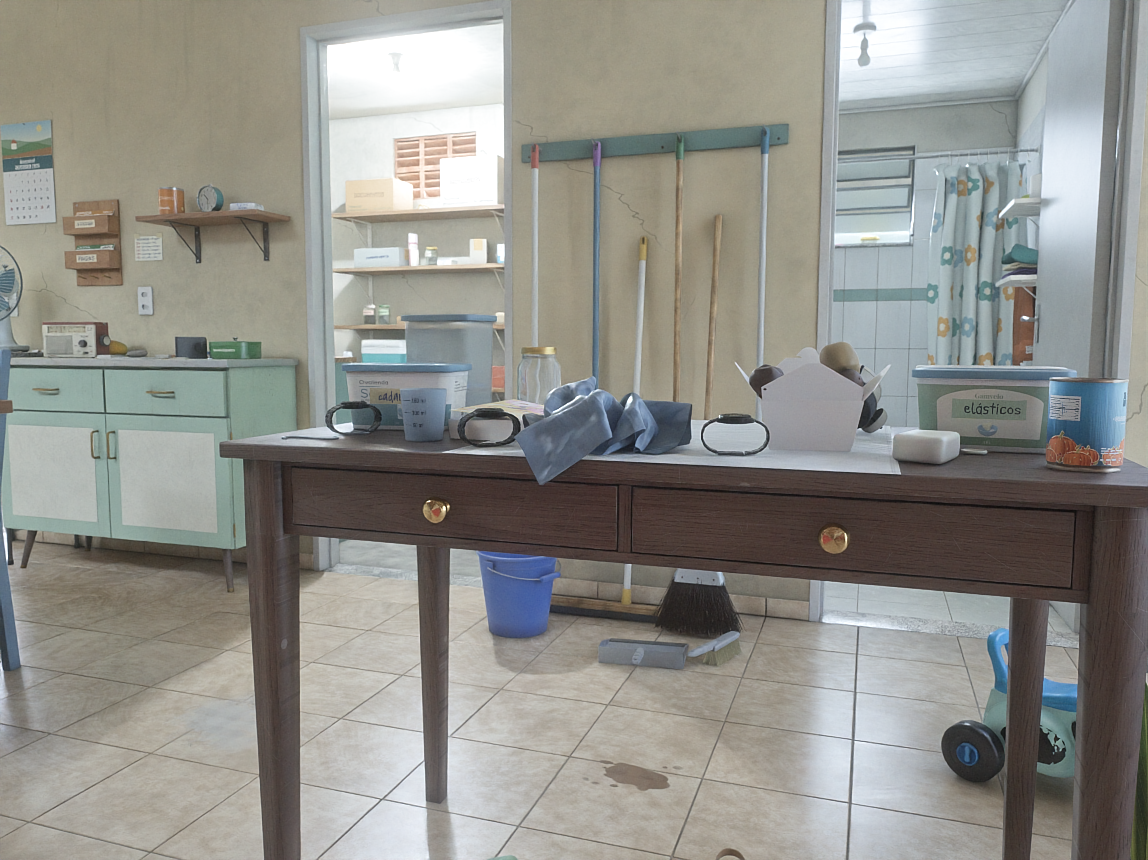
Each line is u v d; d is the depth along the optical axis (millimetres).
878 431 1359
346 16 3259
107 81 3655
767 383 1084
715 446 1151
